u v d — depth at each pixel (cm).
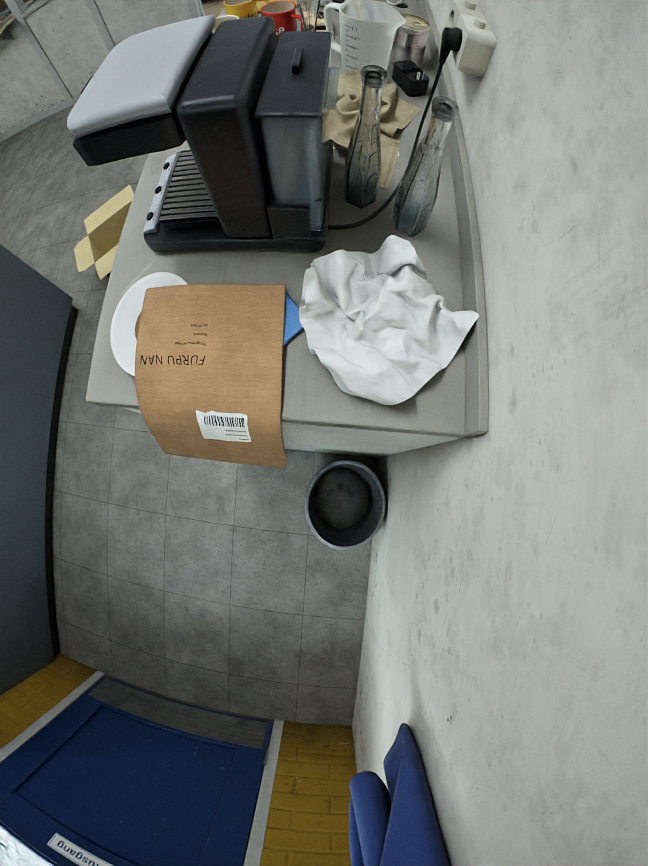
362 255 46.9
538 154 26.6
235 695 125.3
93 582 130.7
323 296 45.3
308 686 125.8
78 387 140.2
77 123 23.3
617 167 15.8
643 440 16.2
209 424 48.2
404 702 60.6
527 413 32.5
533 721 21.4
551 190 25.6
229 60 24.8
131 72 23.7
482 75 35.5
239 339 46.7
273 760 98.1
